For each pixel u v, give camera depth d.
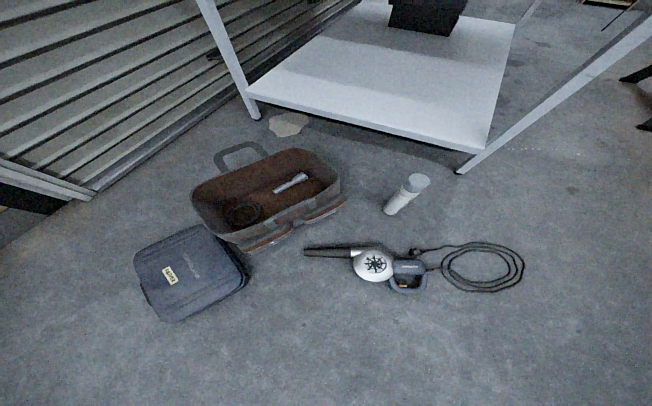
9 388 0.605
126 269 0.777
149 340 0.669
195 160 1.046
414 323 0.708
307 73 1.071
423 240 0.858
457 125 0.894
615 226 0.909
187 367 0.637
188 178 0.990
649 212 0.948
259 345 0.668
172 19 0.874
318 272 0.786
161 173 1.002
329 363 0.649
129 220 0.876
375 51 1.200
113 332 0.678
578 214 0.936
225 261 0.709
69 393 0.602
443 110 0.943
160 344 0.664
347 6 1.953
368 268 0.749
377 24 1.381
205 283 0.672
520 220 0.914
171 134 1.113
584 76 0.520
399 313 0.723
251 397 0.606
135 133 0.971
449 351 0.671
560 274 0.801
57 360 0.639
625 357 0.673
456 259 0.822
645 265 0.825
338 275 0.782
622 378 0.645
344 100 0.965
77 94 0.742
